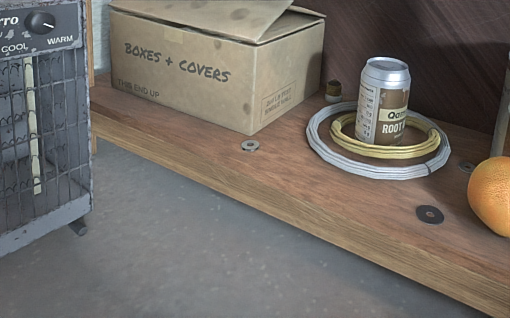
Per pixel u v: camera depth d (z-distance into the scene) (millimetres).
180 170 560
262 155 527
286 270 509
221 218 584
